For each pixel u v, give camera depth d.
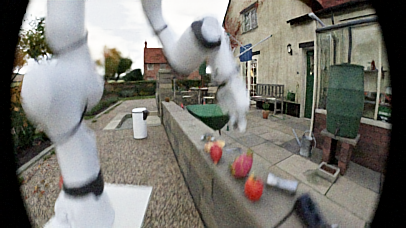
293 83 4.298
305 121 3.695
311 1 4.612
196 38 0.330
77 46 0.261
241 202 0.434
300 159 1.742
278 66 4.875
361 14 1.963
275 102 4.532
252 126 3.422
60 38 0.219
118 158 1.656
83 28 0.261
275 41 4.873
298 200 0.341
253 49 6.137
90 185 0.277
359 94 1.060
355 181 1.050
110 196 0.427
